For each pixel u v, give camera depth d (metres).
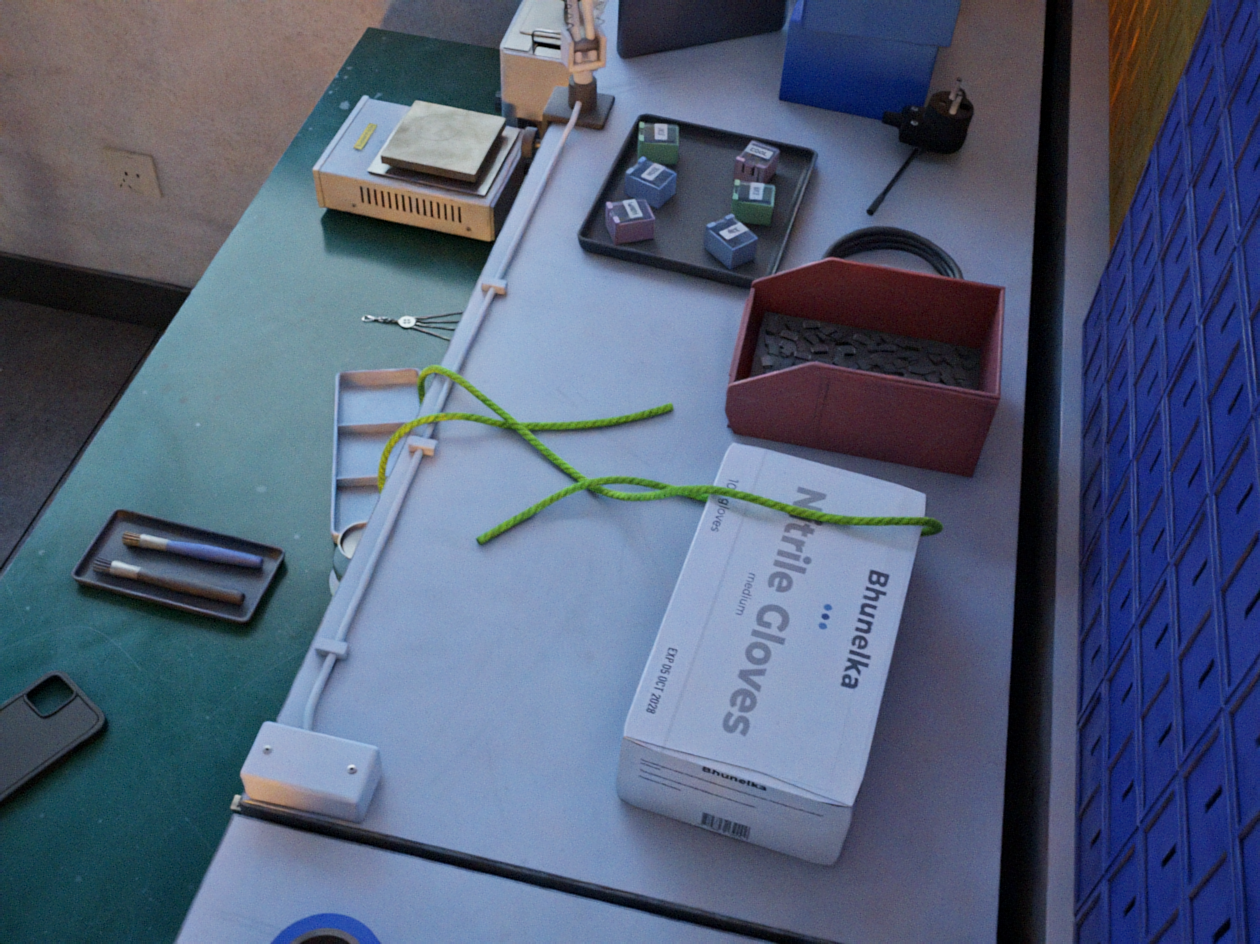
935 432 0.863
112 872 1.041
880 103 1.131
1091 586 0.812
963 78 1.190
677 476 0.877
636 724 0.682
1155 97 1.097
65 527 1.253
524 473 0.873
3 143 2.316
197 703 1.139
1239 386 0.611
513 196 1.560
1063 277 1.034
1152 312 0.800
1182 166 0.798
